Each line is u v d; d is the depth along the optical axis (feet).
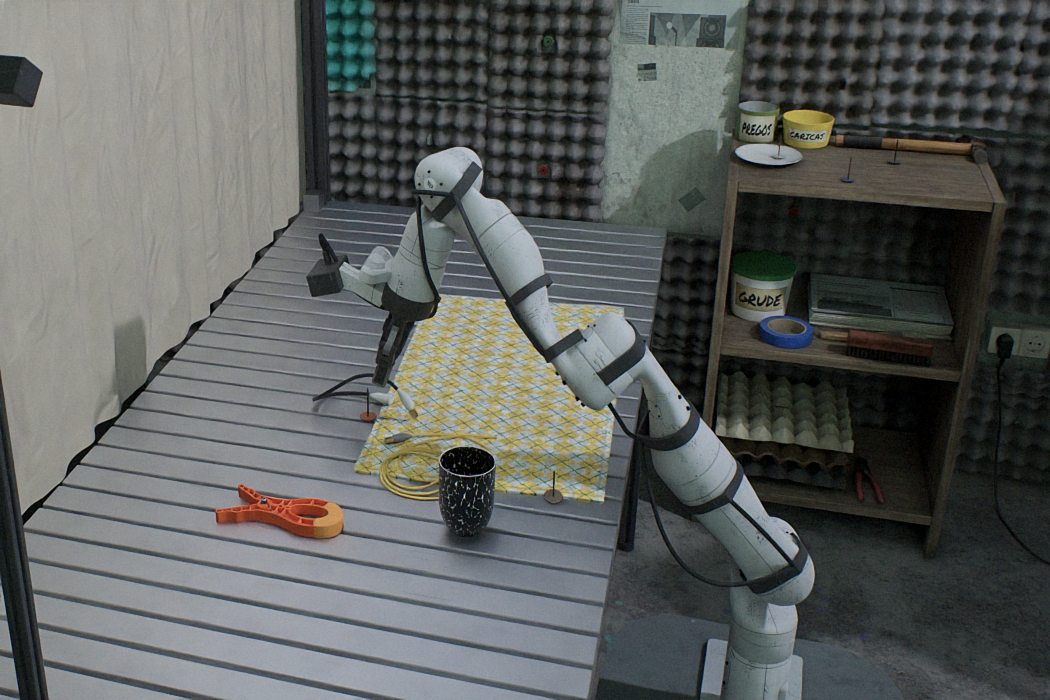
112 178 6.069
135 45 6.185
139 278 6.459
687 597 8.622
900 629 8.194
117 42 5.960
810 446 8.972
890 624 8.245
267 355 6.831
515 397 6.254
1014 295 9.162
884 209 9.303
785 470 9.201
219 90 7.267
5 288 5.213
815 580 8.711
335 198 10.930
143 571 5.120
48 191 5.490
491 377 6.455
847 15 8.891
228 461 5.862
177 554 5.216
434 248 5.582
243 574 5.072
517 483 5.552
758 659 5.808
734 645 5.896
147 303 6.604
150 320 6.693
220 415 6.258
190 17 6.800
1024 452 9.627
